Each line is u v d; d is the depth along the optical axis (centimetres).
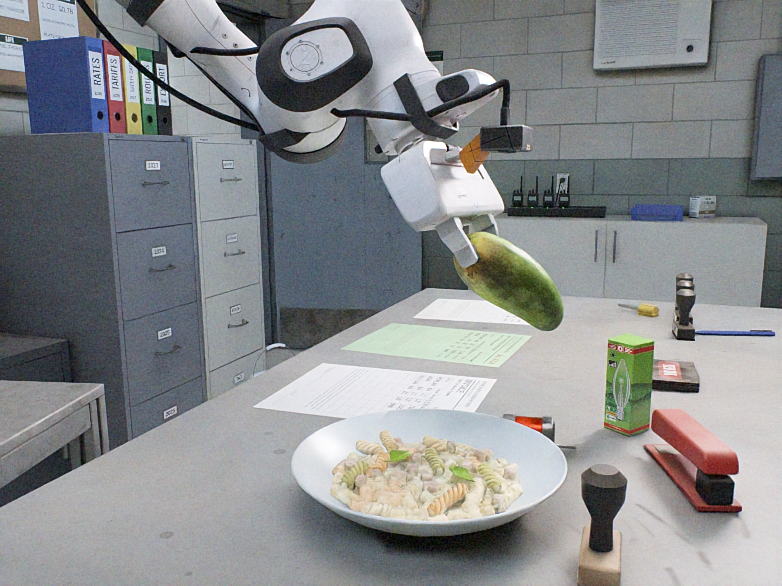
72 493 68.8
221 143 300.9
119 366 253.3
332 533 61.0
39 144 249.1
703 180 392.1
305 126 71.7
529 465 67.5
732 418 87.1
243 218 318.8
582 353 117.0
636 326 135.6
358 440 71.1
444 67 434.1
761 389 97.9
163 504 66.4
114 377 255.1
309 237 454.0
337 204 448.0
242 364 325.0
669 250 362.5
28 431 88.1
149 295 264.0
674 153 395.1
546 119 417.3
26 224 257.9
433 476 64.4
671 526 61.6
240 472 73.2
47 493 68.9
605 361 112.2
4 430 87.3
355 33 68.8
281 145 77.4
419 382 102.3
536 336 128.6
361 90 70.7
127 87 256.5
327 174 445.2
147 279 262.5
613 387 82.6
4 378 230.5
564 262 383.1
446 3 426.9
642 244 366.8
